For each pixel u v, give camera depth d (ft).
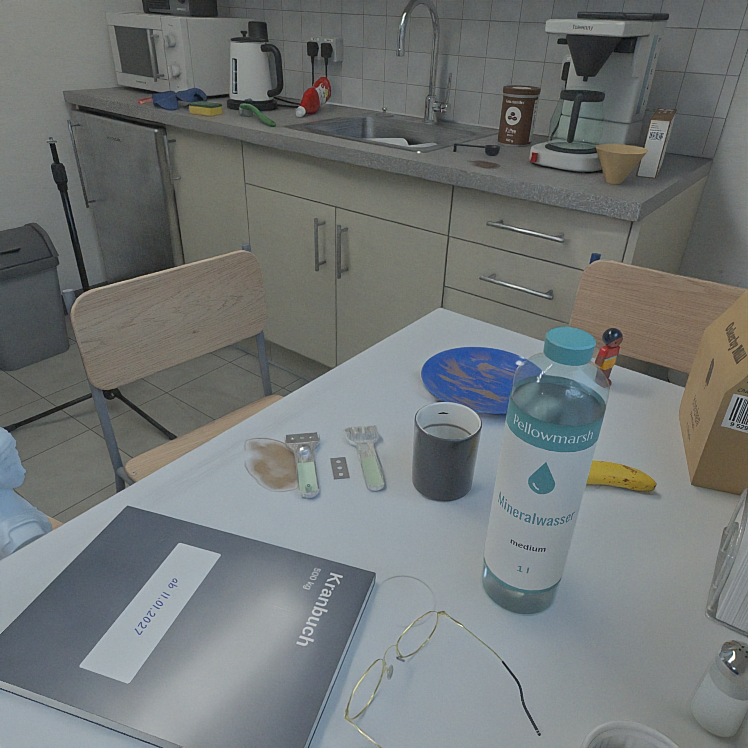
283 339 7.508
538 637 1.945
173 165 7.496
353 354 6.845
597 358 3.166
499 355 3.406
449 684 1.802
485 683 1.808
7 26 7.477
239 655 1.806
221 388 7.640
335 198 6.122
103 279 9.516
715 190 5.718
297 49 7.936
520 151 5.712
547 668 1.856
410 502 2.450
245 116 6.922
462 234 5.390
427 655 1.879
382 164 5.462
